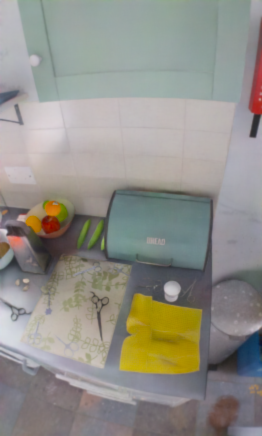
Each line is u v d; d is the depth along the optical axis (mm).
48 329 649
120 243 789
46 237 865
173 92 452
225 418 1041
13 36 557
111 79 458
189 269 785
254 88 517
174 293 692
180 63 412
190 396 497
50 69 462
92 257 850
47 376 1281
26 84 668
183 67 416
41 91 504
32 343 613
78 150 806
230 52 369
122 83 461
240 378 1200
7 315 683
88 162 834
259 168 704
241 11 311
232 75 398
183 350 586
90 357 586
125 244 786
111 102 661
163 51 402
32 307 705
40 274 800
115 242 792
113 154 790
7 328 649
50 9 371
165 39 384
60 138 785
